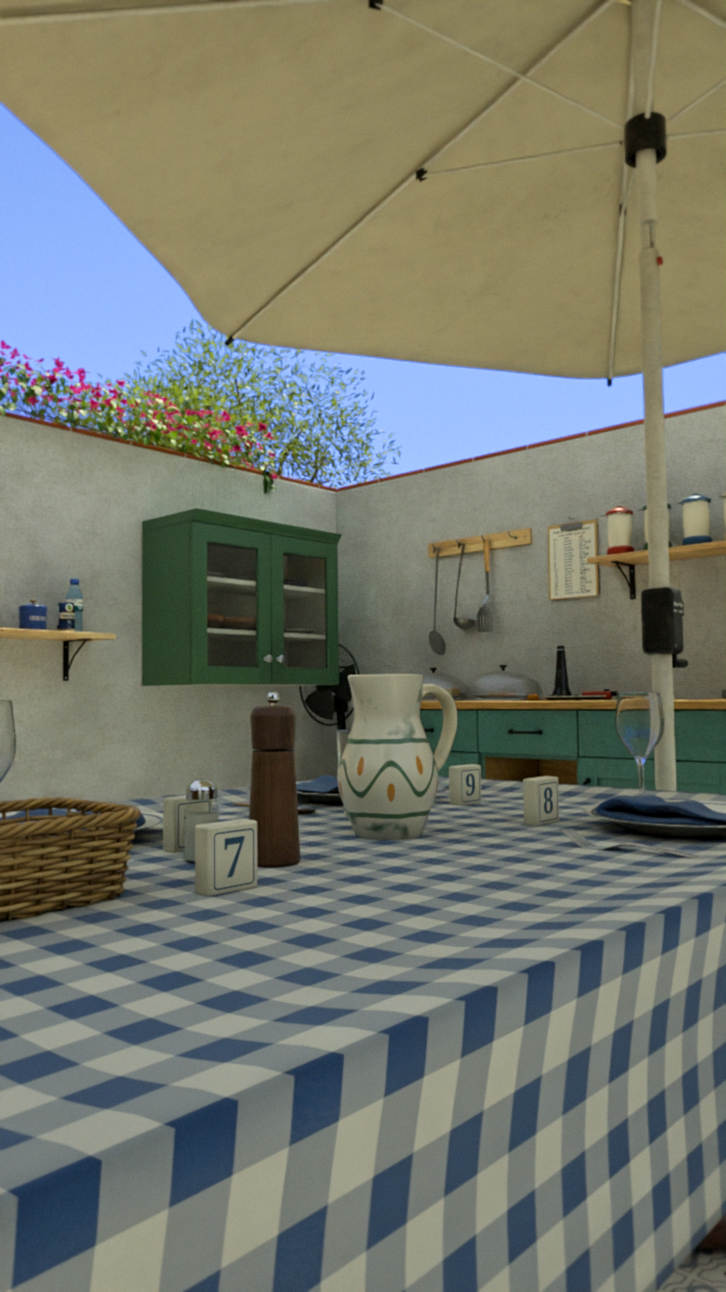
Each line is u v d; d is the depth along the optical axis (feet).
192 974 1.863
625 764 10.335
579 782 10.789
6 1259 0.930
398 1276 1.444
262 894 2.615
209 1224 1.138
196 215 6.842
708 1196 2.317
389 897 2.554
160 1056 1.407
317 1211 1.293
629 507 11.960
